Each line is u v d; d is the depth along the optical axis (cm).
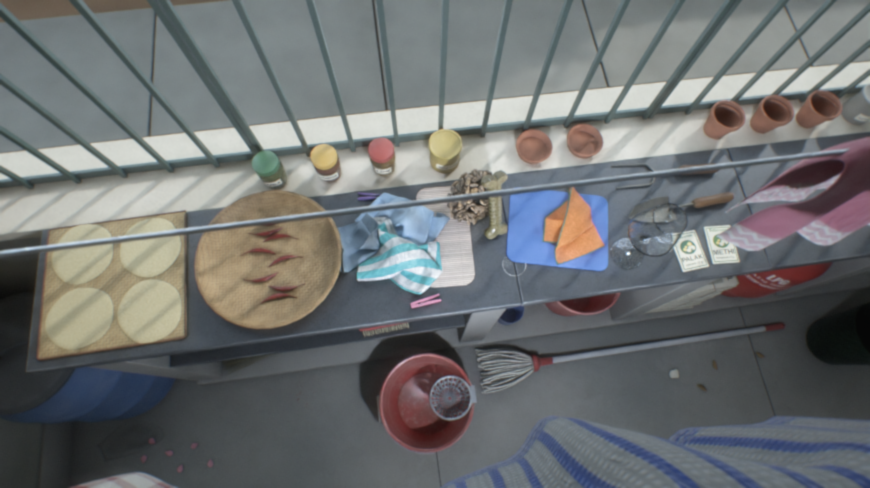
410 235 119.0
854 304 214.6
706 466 22.6
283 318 113.2
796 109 137.9
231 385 195.0
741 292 193.1
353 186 125.6
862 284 212.4
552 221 122.5
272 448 188.3
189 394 193.4
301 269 117.8
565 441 32.7
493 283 118.9
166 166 121.7
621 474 24.4
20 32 78.0
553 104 135.5
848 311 190.3
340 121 131.5
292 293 115.9
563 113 134.7
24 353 138.6
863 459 21.9
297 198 120.6
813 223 39.2
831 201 31.7
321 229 121.1
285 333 113.4
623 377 201.3
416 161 128.5
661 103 127.9
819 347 201.2
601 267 120.7
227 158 124.6
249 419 191.3
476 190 113.4
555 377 200.4
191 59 89.2
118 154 126.2
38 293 114.2
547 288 118.9
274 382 196.0
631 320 203.9
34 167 124.2
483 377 194.2
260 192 119.6
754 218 36.6
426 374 198.7
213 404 192.5
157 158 117.8
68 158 125.3
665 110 134.0
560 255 121.1
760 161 28.5
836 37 111.9
